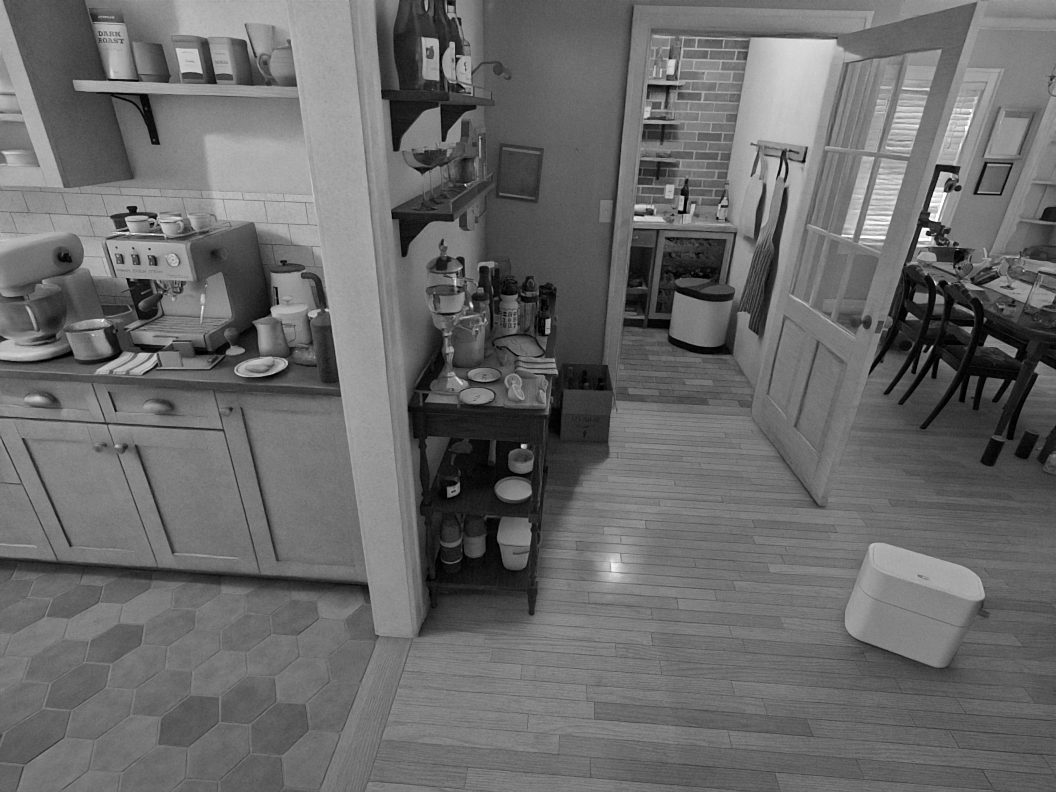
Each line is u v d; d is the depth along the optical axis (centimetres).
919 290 426.9
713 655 193.7
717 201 495.5
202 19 182.0
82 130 183.3
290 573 205.5
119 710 169.9
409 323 170.2
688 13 259.2
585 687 181.4
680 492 277.5
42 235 180.2
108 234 214.9
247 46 178.1
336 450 181.0
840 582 226.4
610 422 338.8
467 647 193.6
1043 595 223.4
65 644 189.9
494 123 286.4
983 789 157.3
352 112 122.9
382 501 170.3
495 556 214.6
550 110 282.2
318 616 203.8
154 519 198.0
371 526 174.9
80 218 212.8
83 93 182.9
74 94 179.7
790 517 262.6
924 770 161.3
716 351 441.6
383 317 144.2
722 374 408.0
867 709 177.5
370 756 160.1
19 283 169.0
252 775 154.6
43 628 195.3
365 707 173.1
